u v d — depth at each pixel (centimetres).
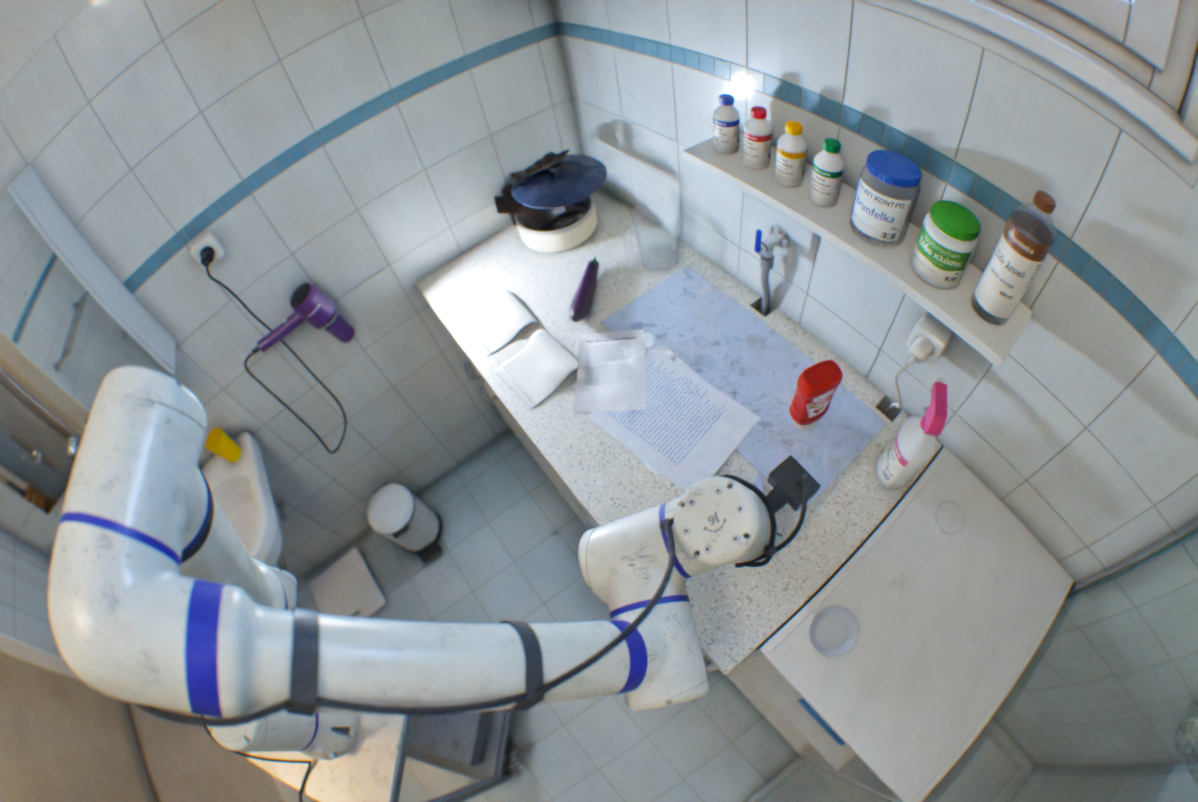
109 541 21.8
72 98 42.6
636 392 103.5
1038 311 52.6
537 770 135.0
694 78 84.5
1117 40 22.3
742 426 95.5
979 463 78.6
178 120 64.9
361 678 31.0
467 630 40.0
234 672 24.3
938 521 78.1
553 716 145.4
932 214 52.8
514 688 38.6
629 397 103.1
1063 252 44.2
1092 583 57.2
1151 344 36.1
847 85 59.2
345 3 72.2
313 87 81.4
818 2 52.2
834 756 90.0
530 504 190.2
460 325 122.1
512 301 120.5
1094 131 30.9
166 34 50.7
